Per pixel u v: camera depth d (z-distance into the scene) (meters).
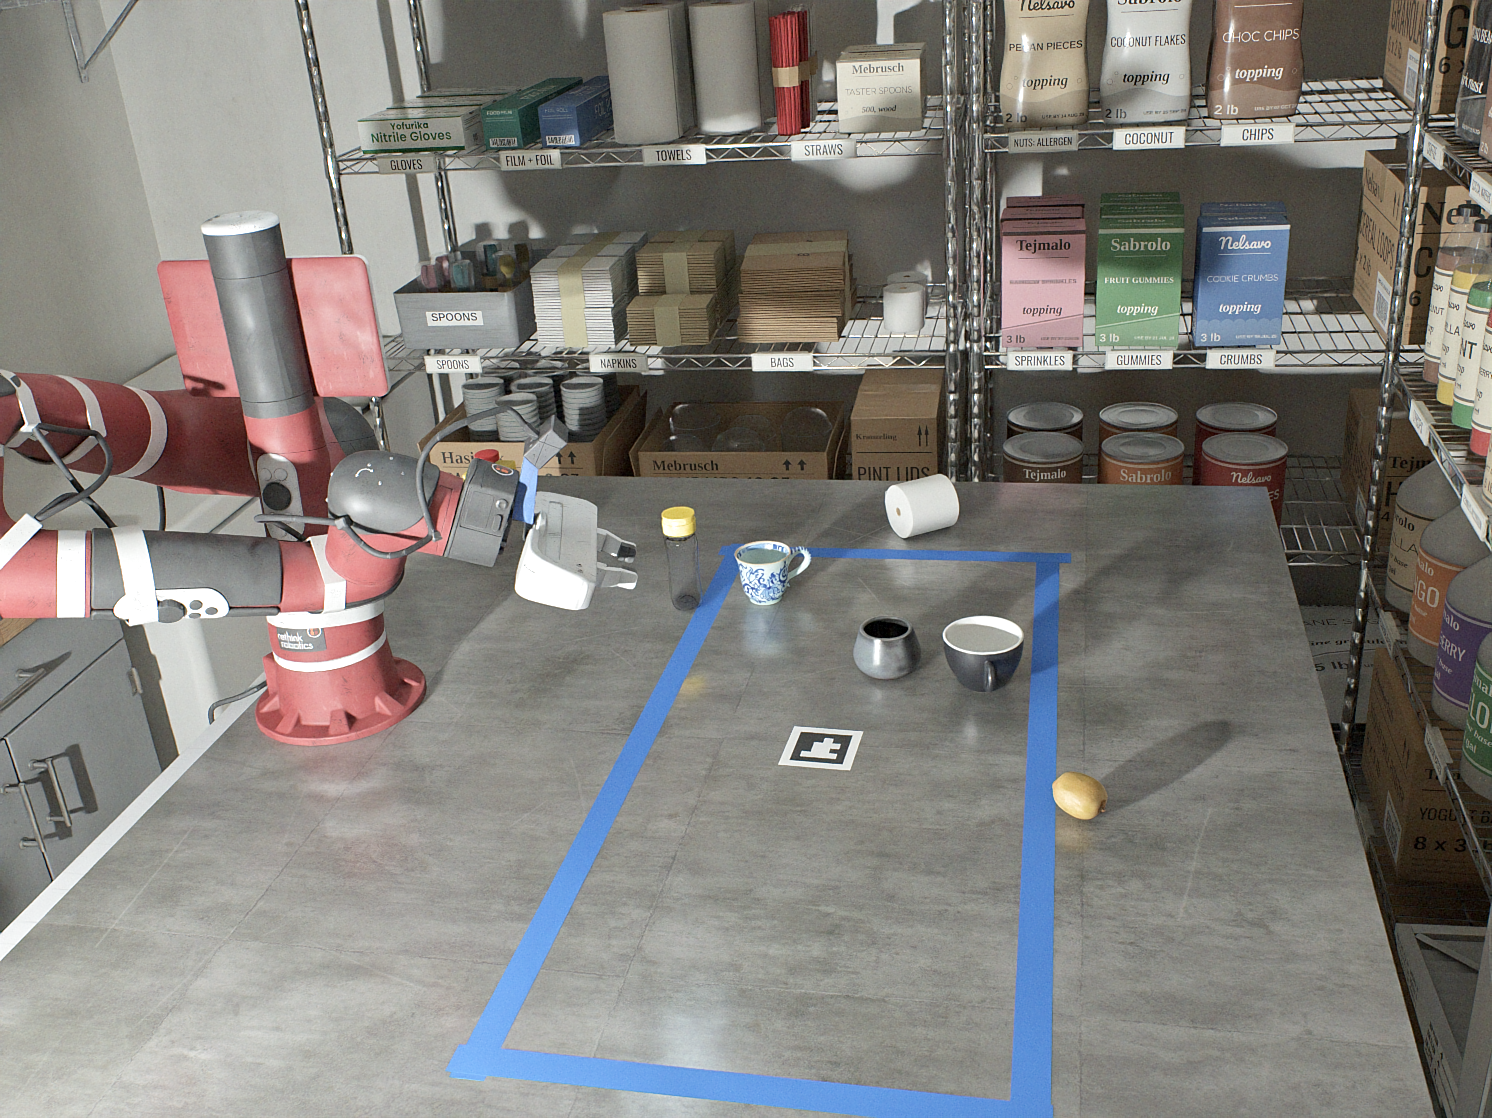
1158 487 2.300
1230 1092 1.186
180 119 3.464
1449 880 2.529
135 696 2.566
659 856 1.523
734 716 1.765
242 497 2.764
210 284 1.663
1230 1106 1.173
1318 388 3.227
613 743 1.728
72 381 1.588
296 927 1.458
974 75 2.563
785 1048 1.264
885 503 2.215
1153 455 2.864
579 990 1.348
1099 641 1.870
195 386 1.726
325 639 1.754
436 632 2.018
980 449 2.857
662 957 1.381
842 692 1.799
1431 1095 2.344
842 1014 1.296
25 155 3.147
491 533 1.493
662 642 1.947
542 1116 1.213
